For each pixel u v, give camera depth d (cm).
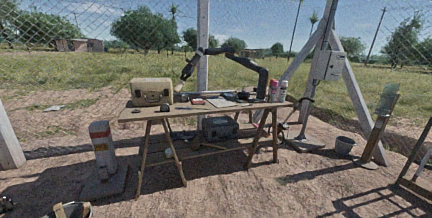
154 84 130.7
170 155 144.1
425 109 438.4
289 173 176.8
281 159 199.9
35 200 130.8
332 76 190.6
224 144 170.4
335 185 163.7
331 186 162.1
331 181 168.7
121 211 125.9
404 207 143.2
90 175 151.9
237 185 156.9
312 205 140.1
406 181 159.6
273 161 195.3
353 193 155.1
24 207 124.8
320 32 251.5
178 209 130.0
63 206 102.0
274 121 170.5
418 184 153.6
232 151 210.5
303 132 236.0
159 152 151.3
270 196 146.7
